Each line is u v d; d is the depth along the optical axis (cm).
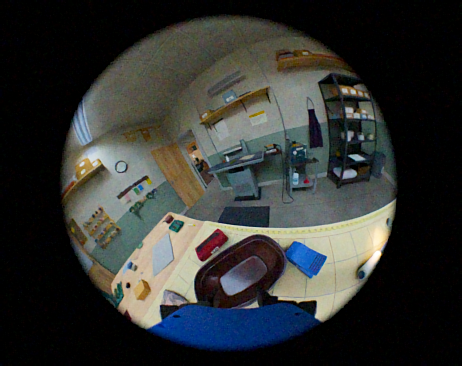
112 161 89.2
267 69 66.2
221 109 118.3
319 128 84.7
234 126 149.6
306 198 114.5
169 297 12.8
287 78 64.8
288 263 17.9
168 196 204.5
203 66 77.6
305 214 95.0
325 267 9.9
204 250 30.9
